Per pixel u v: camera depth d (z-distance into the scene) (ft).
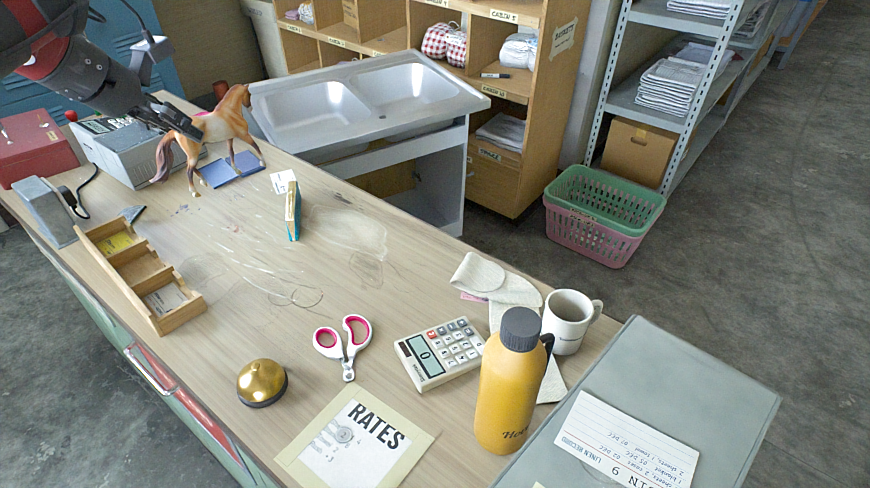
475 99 5.918
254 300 3.184
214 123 2.729
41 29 1.530
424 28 7.723
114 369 6.391
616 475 1.583
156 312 3.090
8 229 8.573
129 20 7.390
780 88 12.281
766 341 6.564
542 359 1.979
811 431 5.627
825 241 8.027
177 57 9.585
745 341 6.569
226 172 4.254
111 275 3.200
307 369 2.787
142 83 2.387
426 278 3.310
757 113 11.337
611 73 7.696
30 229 3.756
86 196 4.072
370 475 2.332
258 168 4.288
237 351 2.886
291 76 6.454
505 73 7.321
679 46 9.785
